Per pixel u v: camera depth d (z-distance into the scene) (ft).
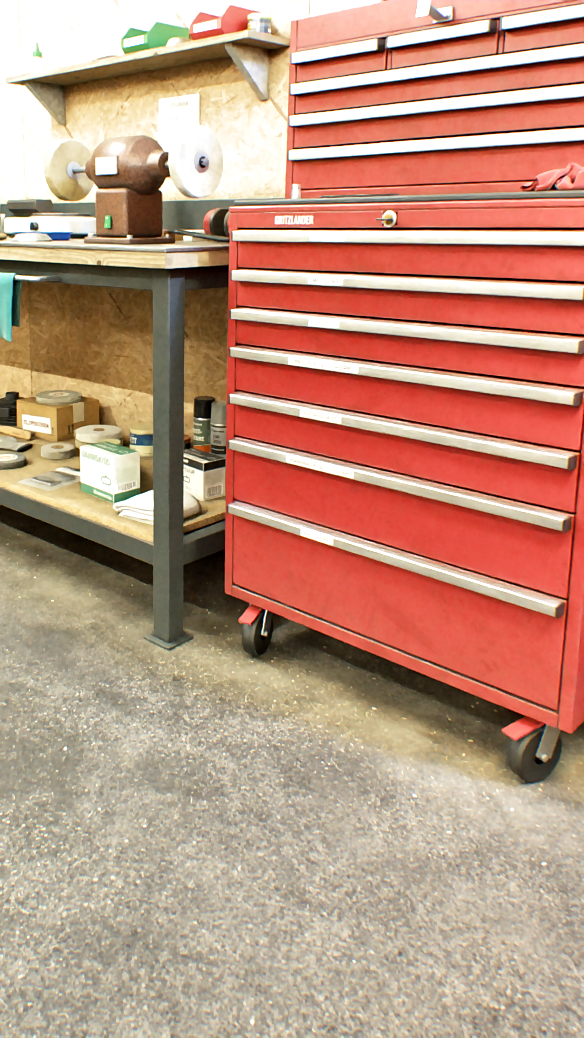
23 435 9.120
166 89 8.335
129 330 9.165
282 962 3.700
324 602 5.616
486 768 4.988
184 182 6.025
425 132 5.186
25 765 5.008
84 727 5.366
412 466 5.027
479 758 5.079
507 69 4.806
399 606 5.221
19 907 3.995
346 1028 3.404
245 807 4.654
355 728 5.362
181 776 4.905
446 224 4.689
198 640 6.438
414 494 4.956
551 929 3.874
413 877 4.172
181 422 6.131
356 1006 3.497
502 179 4.902
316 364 5.307
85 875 4.184
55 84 9.246
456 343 4.737
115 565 7.806
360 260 5.087
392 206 4.892
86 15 8.989
